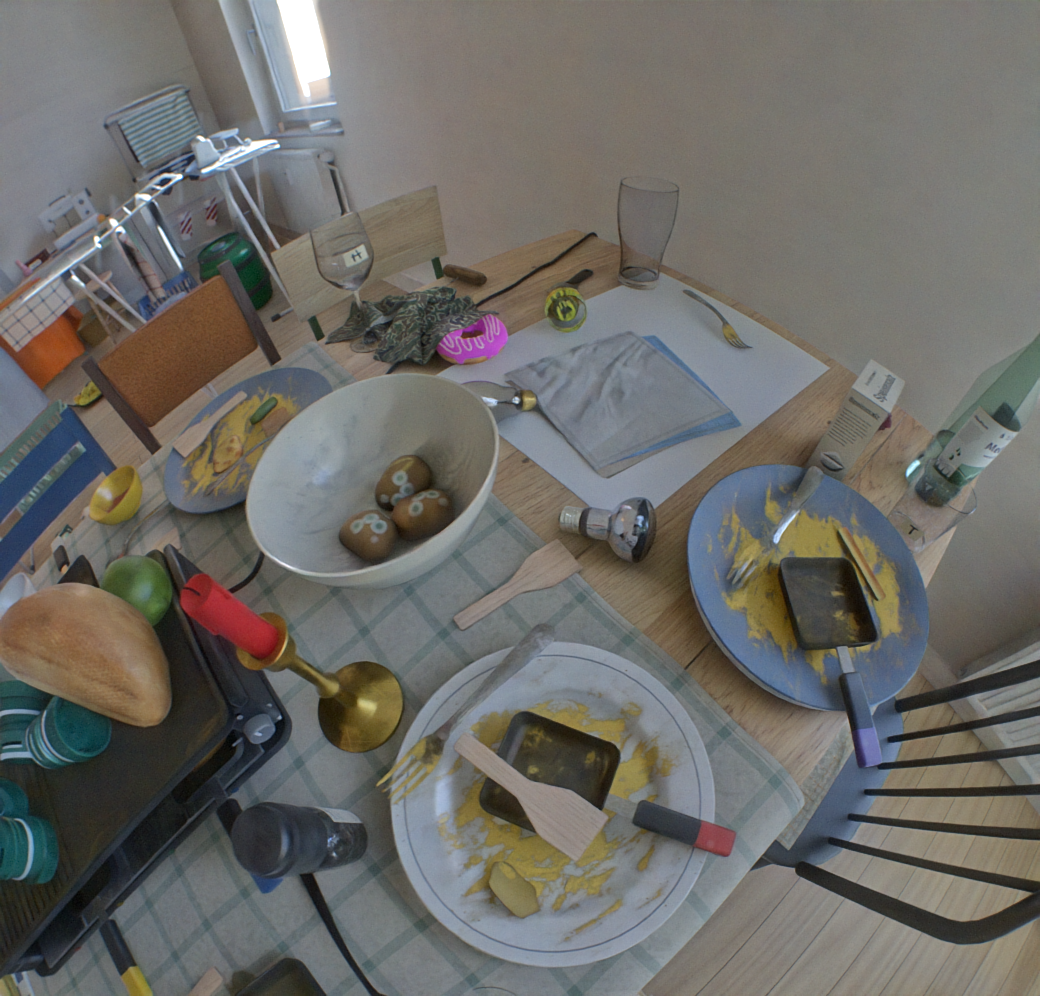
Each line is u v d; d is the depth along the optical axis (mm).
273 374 558
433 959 320
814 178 562
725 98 531
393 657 416
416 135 1085
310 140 1420
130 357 597
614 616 429
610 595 439
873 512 435
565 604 434
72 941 265
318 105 1310
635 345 581
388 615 432
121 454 1602
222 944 313
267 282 1915
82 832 258
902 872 976
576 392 540
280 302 2005
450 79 818
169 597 323
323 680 320
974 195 383
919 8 229
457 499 454
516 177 1027
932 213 458
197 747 284
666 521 471
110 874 280
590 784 362
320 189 1552
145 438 729
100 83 1076
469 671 387
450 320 562
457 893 324
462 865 337
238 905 328
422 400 439
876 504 487
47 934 263
